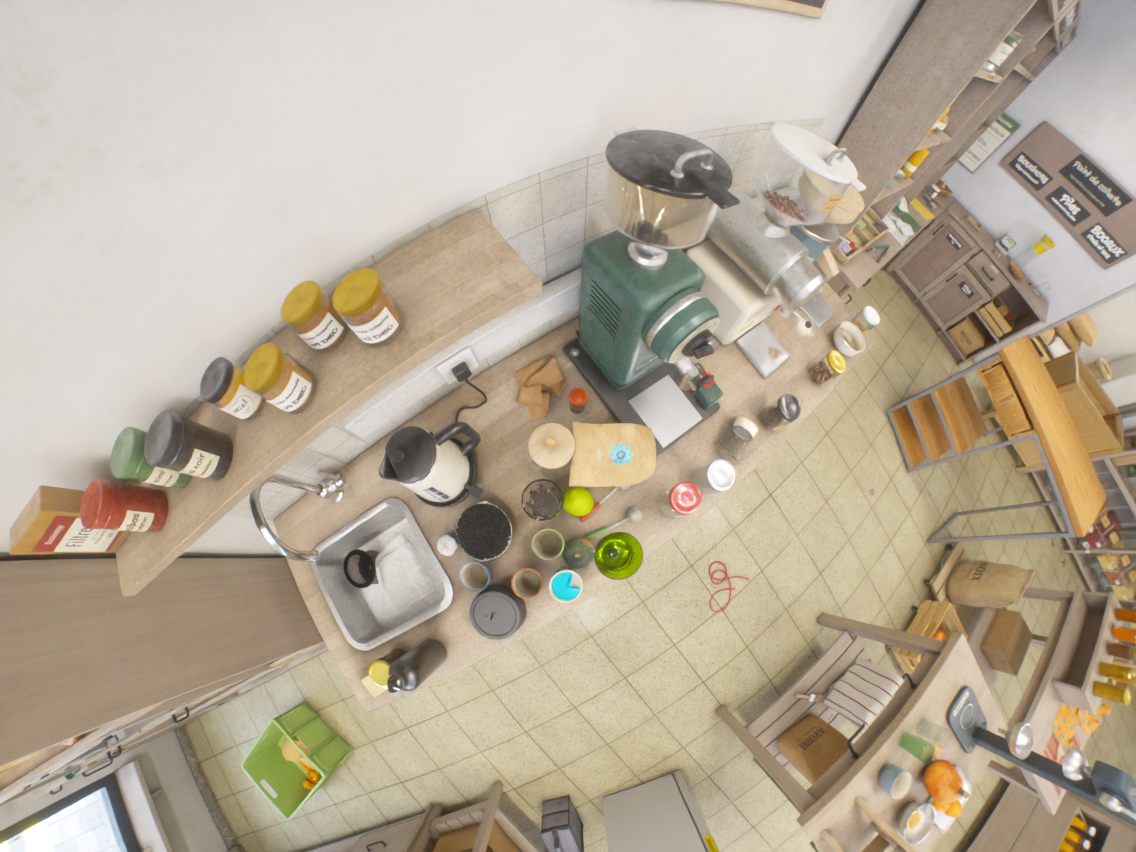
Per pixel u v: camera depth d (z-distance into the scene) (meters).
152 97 0.119
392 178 0.361
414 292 0.432
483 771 1.258
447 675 0.710
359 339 0.411
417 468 0.650
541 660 1.486
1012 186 1.144
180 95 0.132
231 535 0.714
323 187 0.307
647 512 0.843
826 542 1.635
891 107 0.575
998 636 1.061
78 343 0.188
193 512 0.332
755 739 1.000
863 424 1.852
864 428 1.843
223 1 0.104
